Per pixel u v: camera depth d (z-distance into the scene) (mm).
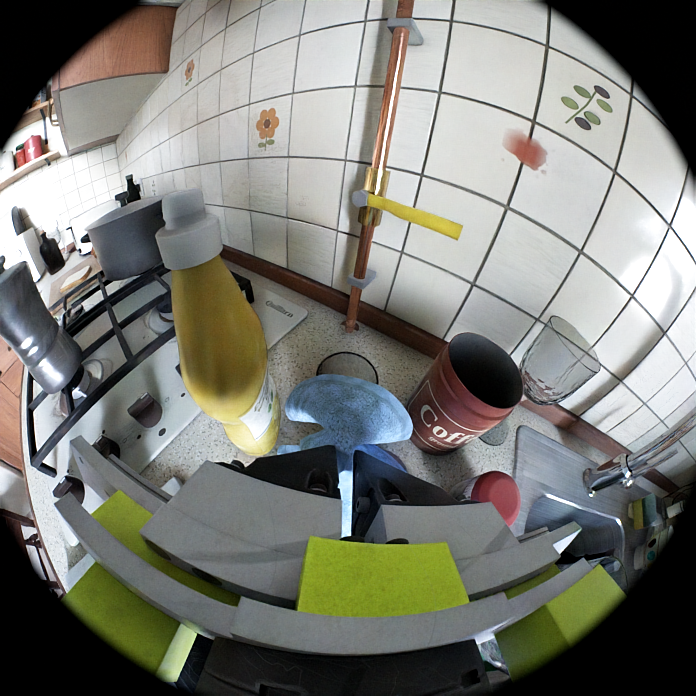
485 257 207
